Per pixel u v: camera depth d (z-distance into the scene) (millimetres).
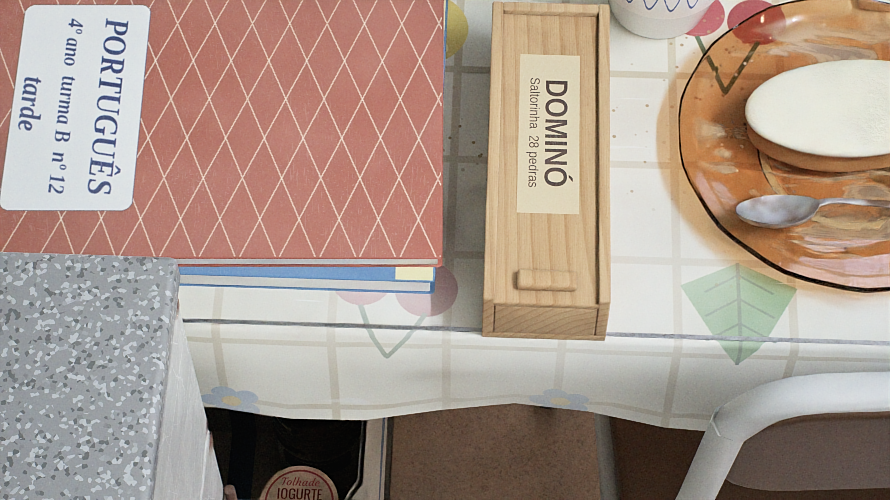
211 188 1050
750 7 1137
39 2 1112
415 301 1041
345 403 1083
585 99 1059
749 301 1040
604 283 998
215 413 1808
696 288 1044
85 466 864
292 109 1076
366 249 1031
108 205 1045
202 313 1037
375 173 1055
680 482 1312
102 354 891
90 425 874
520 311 1004
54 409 878
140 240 1034
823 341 1028
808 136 1054
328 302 1041
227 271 1035
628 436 1329
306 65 1090
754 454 993
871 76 1076
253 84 1084
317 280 1037
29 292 907
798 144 1053
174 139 1066
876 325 1033
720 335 1030
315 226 1039
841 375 882
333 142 1065
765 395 887
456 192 1074
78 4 1111
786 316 1036
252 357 1050
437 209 1044
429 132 1068
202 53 1094
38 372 887
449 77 1112
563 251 1012
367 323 1034
